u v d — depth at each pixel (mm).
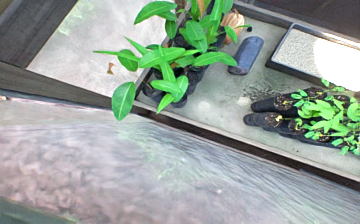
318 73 493
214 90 529
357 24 1442
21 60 271
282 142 514
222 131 477
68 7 293
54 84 352
